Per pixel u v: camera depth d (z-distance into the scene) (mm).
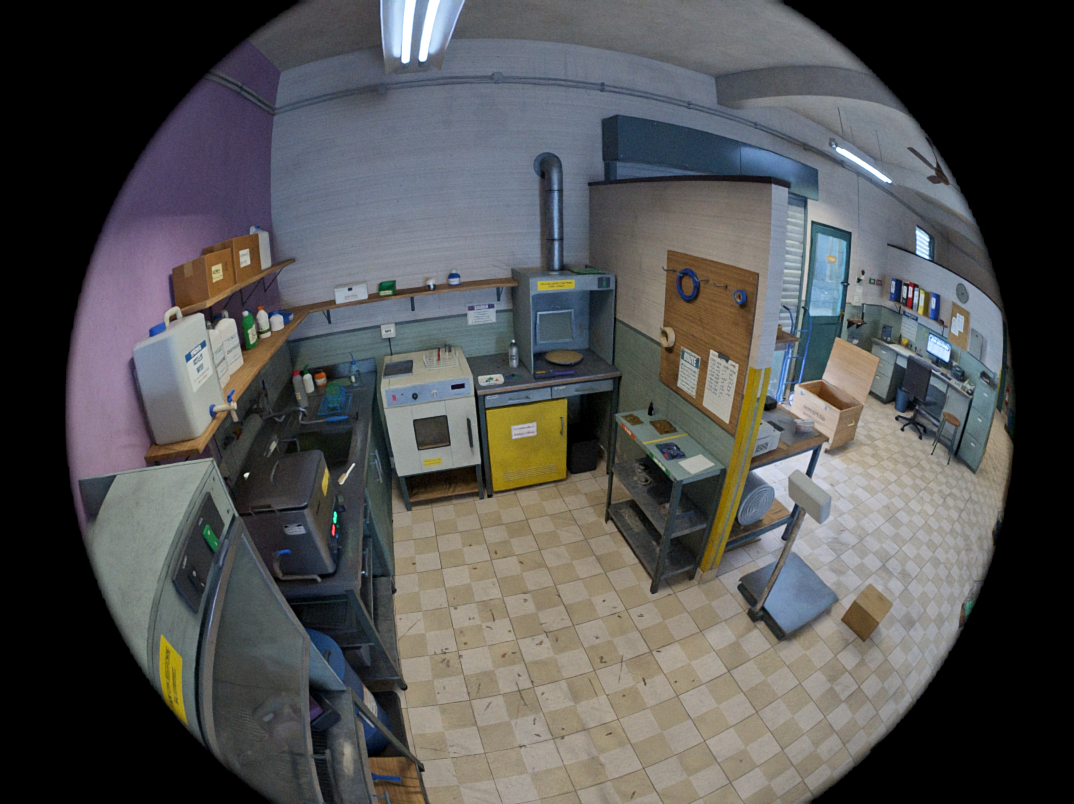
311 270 2554
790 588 1999
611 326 2864
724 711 1465
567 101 2511
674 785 1142
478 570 2412
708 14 1354
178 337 866
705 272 1826
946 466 2879
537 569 2421
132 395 819
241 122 1408
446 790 1162
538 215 2867
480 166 2594
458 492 2954
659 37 1948
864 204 3639
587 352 3226
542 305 3060
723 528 2051
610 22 1793
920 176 2607
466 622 2062
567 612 2127
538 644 1940
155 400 871
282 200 2258
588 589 2270
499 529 2742
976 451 2571
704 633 1918
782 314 3792
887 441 3466
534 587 2295
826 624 1782
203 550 439
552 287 2615
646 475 2468
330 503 1409
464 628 2025
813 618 1773
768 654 1712
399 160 2412
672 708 1538
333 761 657
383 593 2037
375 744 1244
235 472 1614
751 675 1620
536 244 2960
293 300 2597
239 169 1585
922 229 4303
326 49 1651
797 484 1574
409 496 2904
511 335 3213
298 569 1220
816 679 1473
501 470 2979
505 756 1357
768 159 2837
